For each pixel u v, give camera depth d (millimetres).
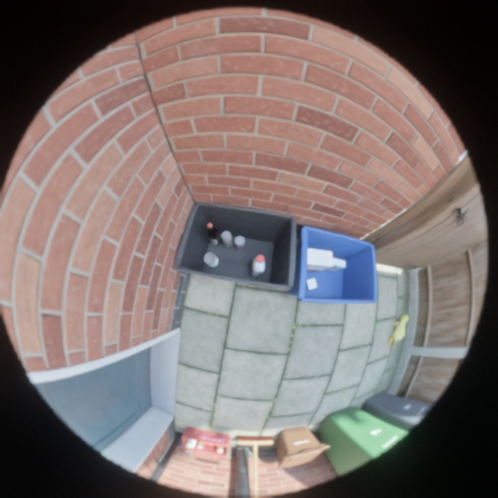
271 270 988
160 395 634
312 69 104
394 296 886
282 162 470
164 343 810
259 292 949
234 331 864
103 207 241
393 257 736
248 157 477
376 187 401
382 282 944
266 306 919
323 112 229
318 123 271
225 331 863
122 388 370
